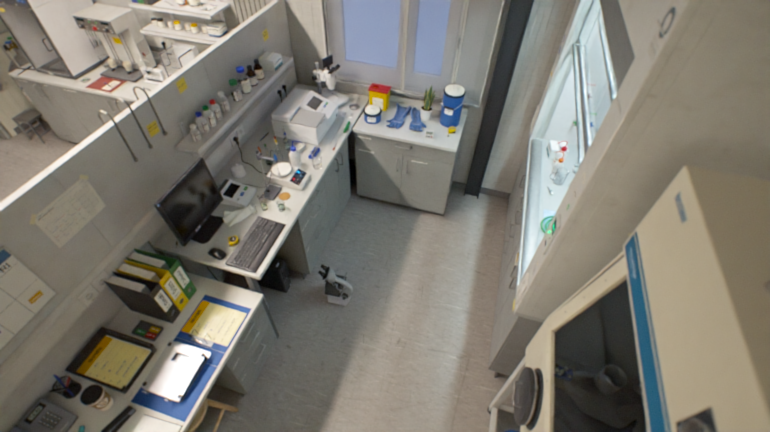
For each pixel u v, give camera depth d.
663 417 0.860
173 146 2.396
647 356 0.979
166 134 2.278
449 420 2.604
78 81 3.683
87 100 3.742
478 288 3.296
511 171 3.769
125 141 2.027
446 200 3.604
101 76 3.752
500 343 2.498
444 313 3.133
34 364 1.795
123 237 2.184
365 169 3.598
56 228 1.803
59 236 1.825
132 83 3.676
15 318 1.707
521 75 3.083
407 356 2.891
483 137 3.509
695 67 1.052
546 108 2.994
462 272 3.401
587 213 1.510
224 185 2.668
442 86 3.244
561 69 2.757
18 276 1.679
